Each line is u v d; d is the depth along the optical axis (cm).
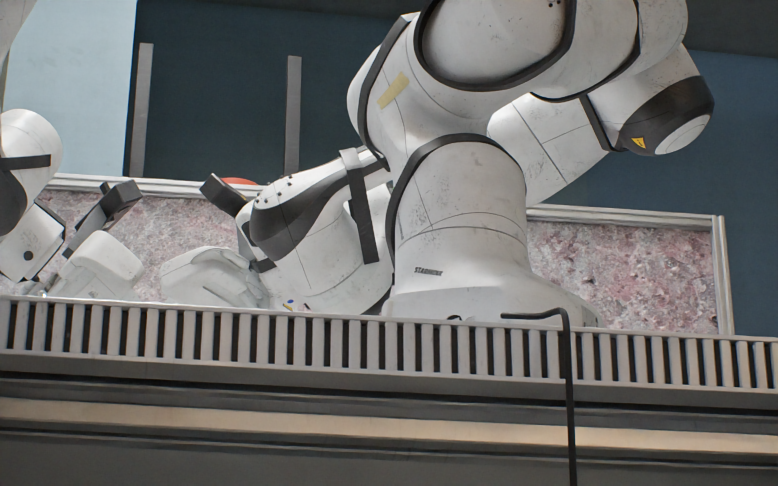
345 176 189.9
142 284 265.6
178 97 521.7
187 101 521.6
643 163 538.5
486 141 151.0
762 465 130.4
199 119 519.5
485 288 137.2
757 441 128.1
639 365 125.2
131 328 121.4
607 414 128.2
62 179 270.1
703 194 537.1
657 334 126.4
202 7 537.2
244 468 143.3
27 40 295.6
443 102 155.5
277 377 122.6
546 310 135.4
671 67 180.3
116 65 296.3
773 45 558.5
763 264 529.6
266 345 122.1
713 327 275.1
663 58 175.2
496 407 126.9
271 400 125.7
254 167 515.4
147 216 270.9
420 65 154.8
